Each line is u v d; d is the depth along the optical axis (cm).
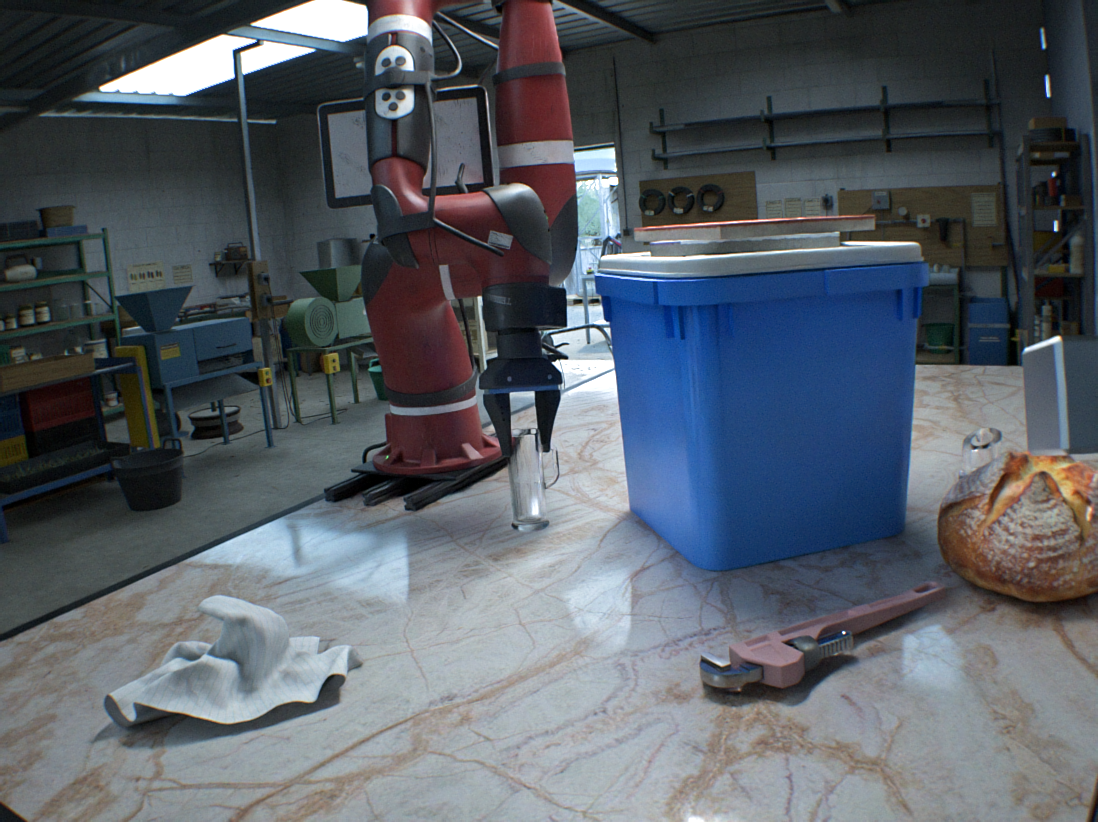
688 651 70.3
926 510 97.0
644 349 93.0
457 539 103.0
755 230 83.0
